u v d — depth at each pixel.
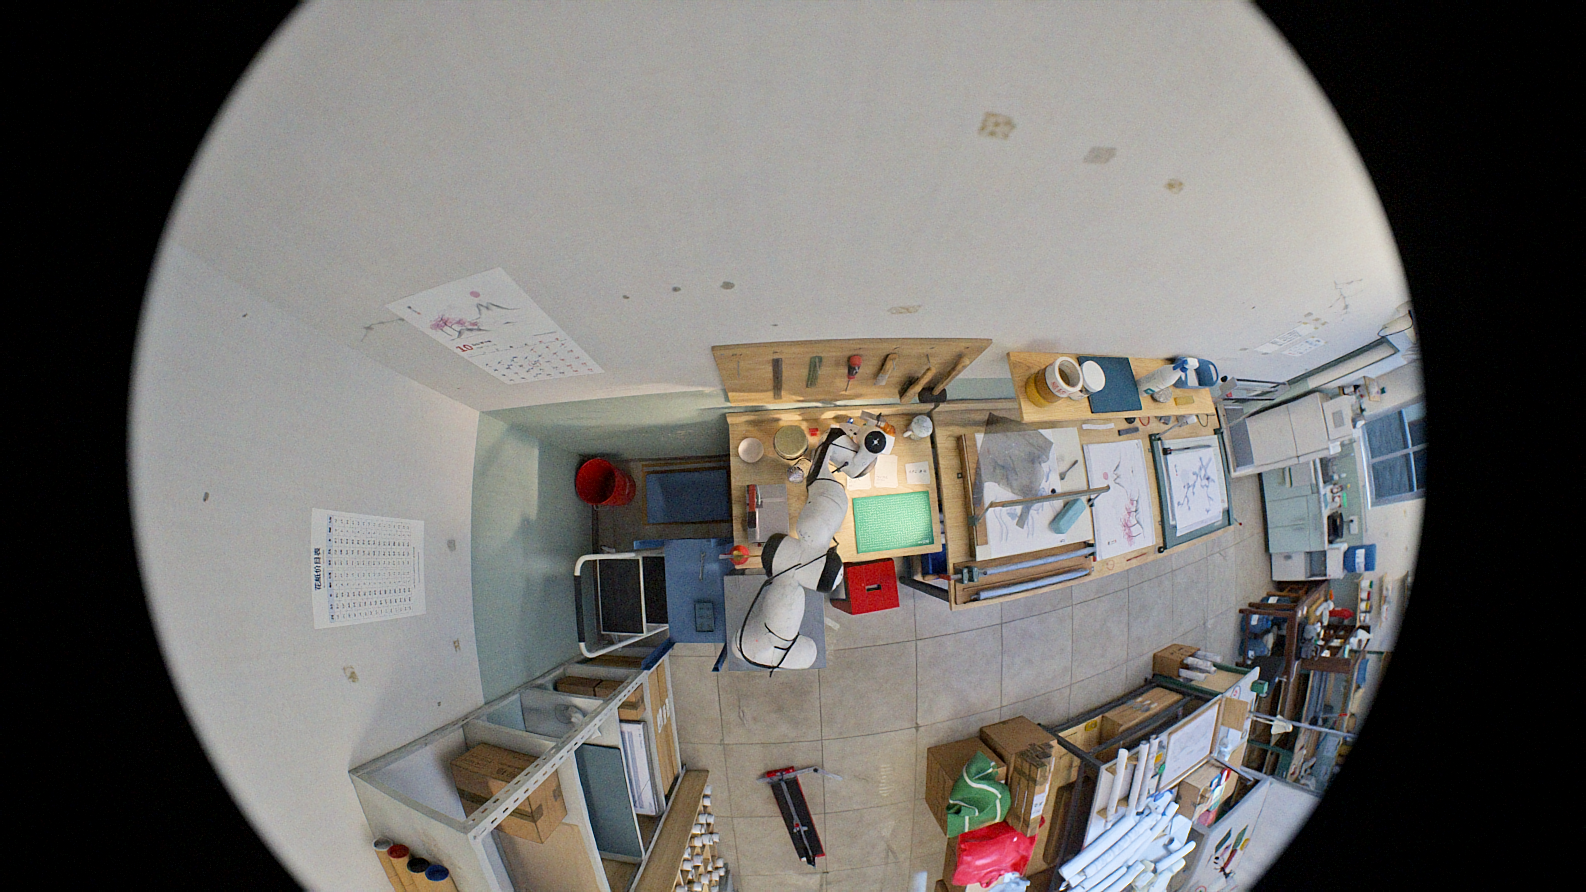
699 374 1.161
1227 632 1.995
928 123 0.381
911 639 2.158
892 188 0.500
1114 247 0.561
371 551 0.723
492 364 0.932
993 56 0.271
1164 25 0.145
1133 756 1.226
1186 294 0.660
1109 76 0.245
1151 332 0.884
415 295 0.576
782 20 0.257
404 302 0.585
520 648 1.352
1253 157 0.237
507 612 1.320
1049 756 1.455
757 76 0.324
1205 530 1.445
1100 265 0.625
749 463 1.588
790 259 0.669
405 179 0.331
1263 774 1.062
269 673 0.311
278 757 0.237
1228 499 1.458
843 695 2.089
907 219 0.566
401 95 0.216
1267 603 1.797
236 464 0.334
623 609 1.769
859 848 1.812
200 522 0.227
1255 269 0.480
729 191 0.501
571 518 1.991
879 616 2.194
